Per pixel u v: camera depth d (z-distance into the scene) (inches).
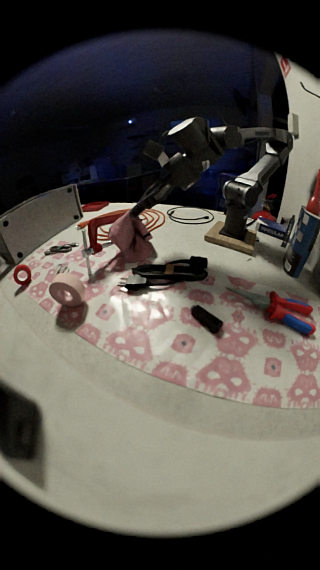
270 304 9.32
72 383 2.20
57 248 17.26
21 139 68.08
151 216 22.91
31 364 2.34
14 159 94.88
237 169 112.02
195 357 8.03
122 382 7.11
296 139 12.40
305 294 10.61
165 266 13.07
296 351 7.18
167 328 9.46
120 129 129.97
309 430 3.18
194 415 5.73
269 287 11.50
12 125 33.20
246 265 13.75
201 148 8.88
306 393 5.05
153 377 7.34
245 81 27.61
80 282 10.13
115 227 13.05
